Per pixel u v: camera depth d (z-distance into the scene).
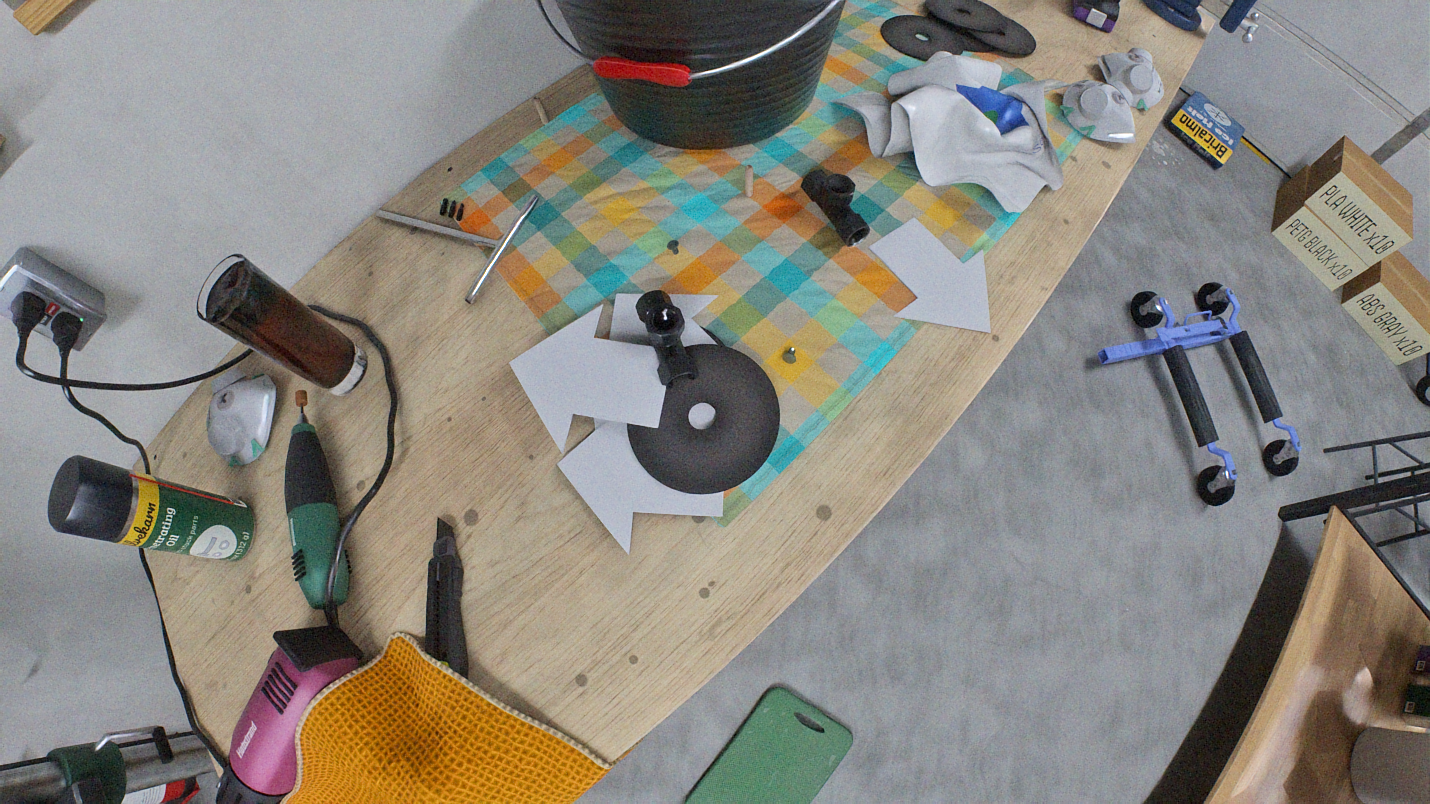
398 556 0.387
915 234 0.464
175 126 0.315
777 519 0.379
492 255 0.483
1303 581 0.957
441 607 0.361
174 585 0.384
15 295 0.239
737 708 1.076
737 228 0.483
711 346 0.421
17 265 0.232
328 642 0.328
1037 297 0.431
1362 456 1.055
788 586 0.359
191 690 0.339
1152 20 0.638
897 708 1.038
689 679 0.338
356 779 0.295
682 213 0.496
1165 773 0.849
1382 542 0.884
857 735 1.024
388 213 0.529
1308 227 1.283
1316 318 1.281
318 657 0.302
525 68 0.580
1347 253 1.182
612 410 0.395
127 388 0.322
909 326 0.429
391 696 0.323
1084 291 1.412
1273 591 0.970
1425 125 0.922
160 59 0.268
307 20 0.351
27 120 0.206
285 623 0.367
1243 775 0.656
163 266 0.382
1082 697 0.978
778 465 0.394
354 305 0.496
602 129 0.558
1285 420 1.158
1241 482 1.113
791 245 0.471
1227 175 1.583
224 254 0.436
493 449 0.418
